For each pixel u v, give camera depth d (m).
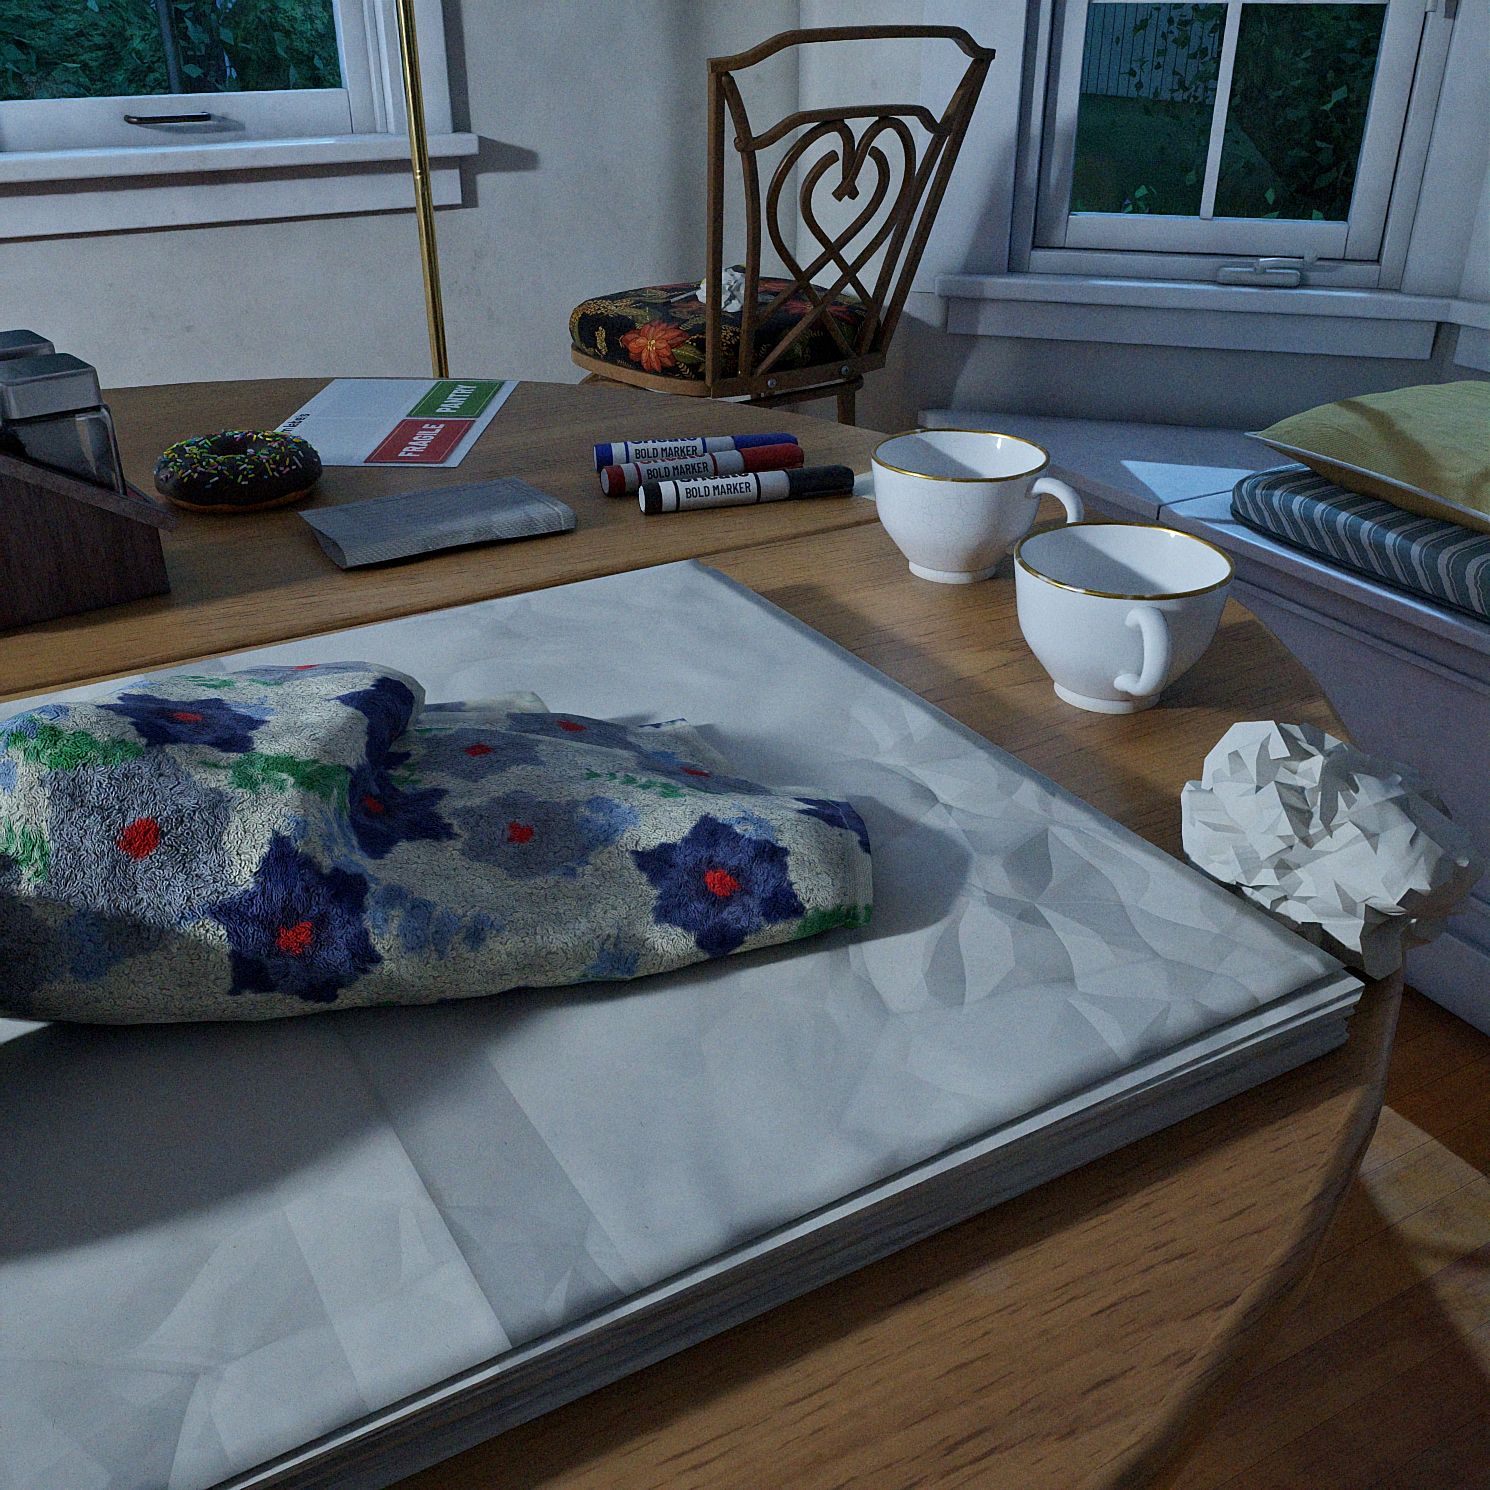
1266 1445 1.157
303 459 0.843
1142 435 2.105
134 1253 0.322
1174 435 2.104
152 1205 0.335
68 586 0.694
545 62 2.144
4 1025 0.393
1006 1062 0.378
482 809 0.423
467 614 0.643
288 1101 0.366
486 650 0.609
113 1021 0.377
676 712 0.557
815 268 1.886
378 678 0.457
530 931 0.390
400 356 2.215
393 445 0.946
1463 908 0.440
